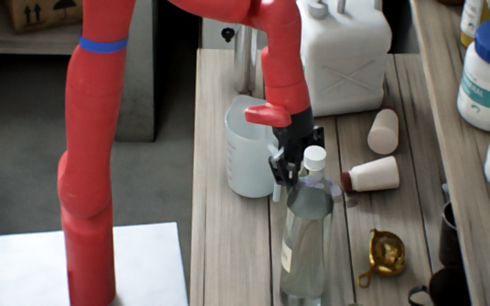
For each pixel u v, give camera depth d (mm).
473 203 1692
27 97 3677
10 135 3540
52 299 2214
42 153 3486
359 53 2374
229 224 2221
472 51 1779
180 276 2272
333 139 2418
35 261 2284
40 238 2331
